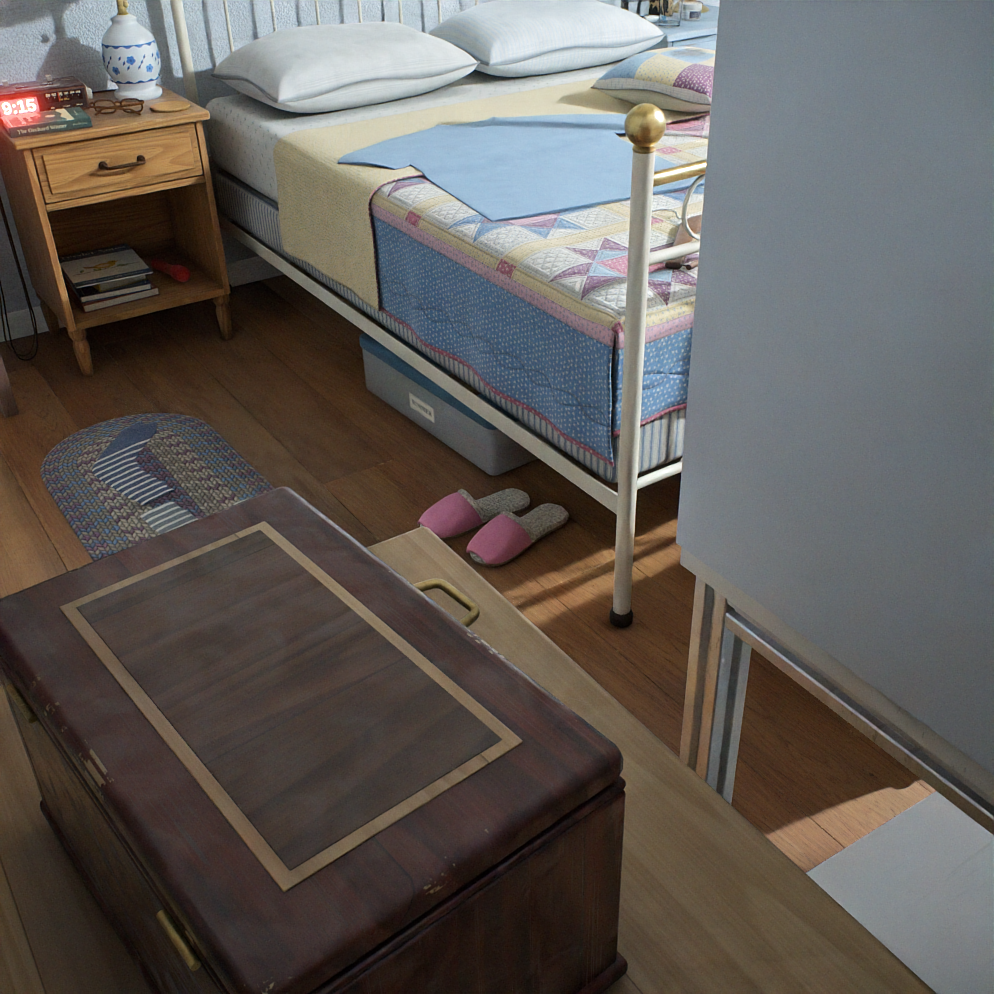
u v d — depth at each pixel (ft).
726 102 2.334
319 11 10.869
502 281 6.717
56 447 8.801
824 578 2.533
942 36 1.866
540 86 10.397
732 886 1.842
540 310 6.469
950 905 4.201
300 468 8.473
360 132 9.032
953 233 1.964
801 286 2.313
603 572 7.266
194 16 10.251
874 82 2.007
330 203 8.471
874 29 1.974
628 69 9.339
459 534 7.637
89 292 9.828
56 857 1.926
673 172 5.392
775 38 2.170
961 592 2.202
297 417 9.160
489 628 2.417
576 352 6.307
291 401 9.402
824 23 2.061
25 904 1.847
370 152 8.443
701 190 7.630
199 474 8.405
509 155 8.319
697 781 2.035
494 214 7.230
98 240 10.597
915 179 1.996
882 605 2.401
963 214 1.935
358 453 8.642
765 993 1.681
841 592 2.499
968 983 3.932
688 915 1.797
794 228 2.279
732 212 2.419
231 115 9.885
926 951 4.040
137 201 10.637
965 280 1.972
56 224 10.321
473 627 2.421
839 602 2.515
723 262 2.493
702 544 2.896
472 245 6.959
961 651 2.250
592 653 6.595
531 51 10.403
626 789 2.023
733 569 2.816
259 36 10.656
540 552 7.473
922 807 4.597
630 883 1.851
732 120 2.335
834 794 5.645
